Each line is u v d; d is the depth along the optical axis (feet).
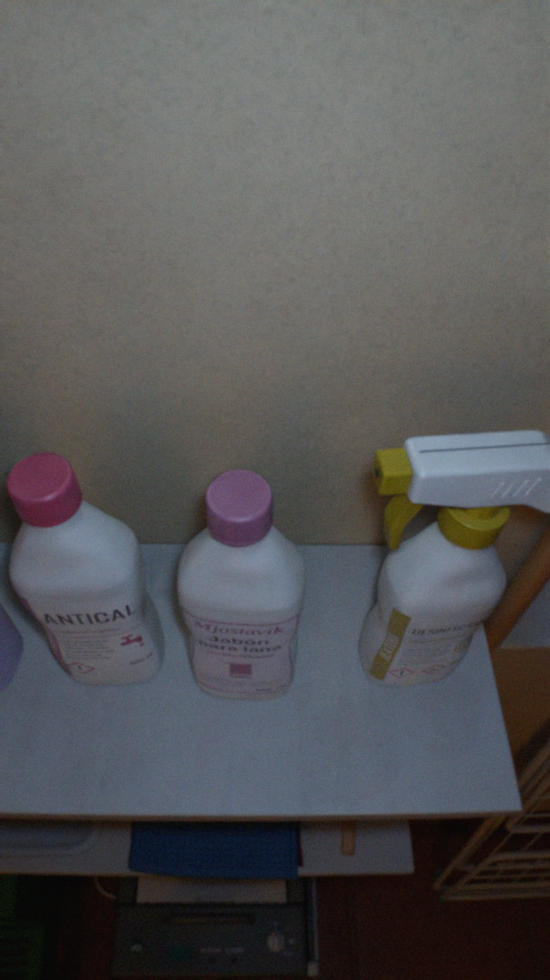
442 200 0.962
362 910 4.735
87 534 1.057
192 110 0.855
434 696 1.476
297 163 0.916
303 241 1.018
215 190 0.948
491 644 1.992
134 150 0.898
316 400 1.304
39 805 1.309
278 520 1.647
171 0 0.750
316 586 1.650
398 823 2.334
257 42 0.789
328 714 1.445
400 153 0.905
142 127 0.872
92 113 0.855
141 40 0.785
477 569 1.107
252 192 0.951
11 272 1.055
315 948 3.258
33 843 2.247
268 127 0.875
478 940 4.617
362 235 1.010
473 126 0.873
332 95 0.841
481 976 4.473
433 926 4.673
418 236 1.011
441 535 1.098
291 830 2.236
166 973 3.077
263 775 1.360
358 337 1.175
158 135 0.882
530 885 4.815
